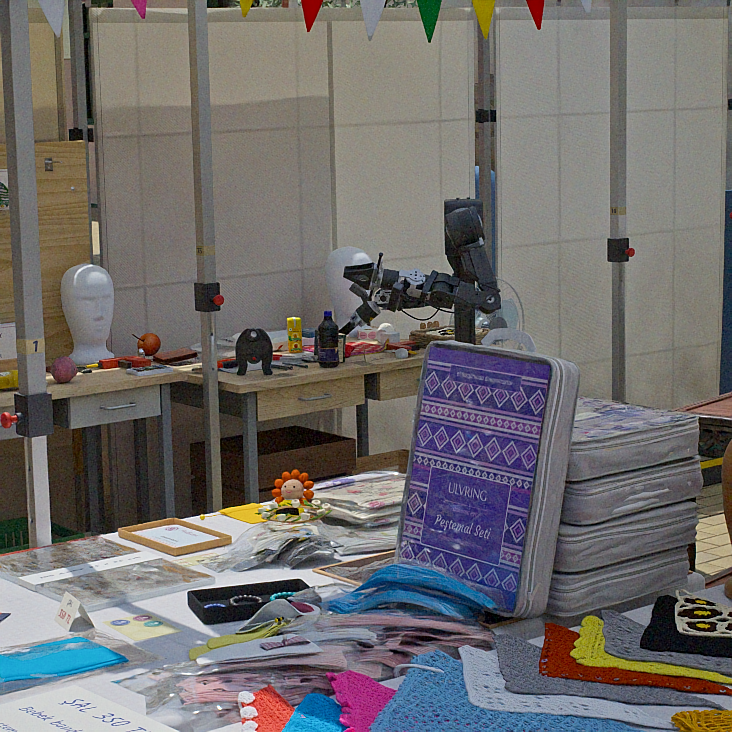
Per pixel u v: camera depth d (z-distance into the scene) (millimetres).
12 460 5692
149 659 2864
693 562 4439
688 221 7410
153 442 6001
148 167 5875
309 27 5382
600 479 3036
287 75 6172
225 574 3328
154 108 5864
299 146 6236
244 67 6058
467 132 6694
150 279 5927
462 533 3060
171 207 5945
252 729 2523
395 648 2814
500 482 3004
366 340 6050
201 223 5223
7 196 5417
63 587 3227
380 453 6126
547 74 6886
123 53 5774
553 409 2947
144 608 3132
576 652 2813
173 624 3040
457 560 3063
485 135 6725
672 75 7267
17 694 2718
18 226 3481
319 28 6234
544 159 6924
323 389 5493
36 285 3512
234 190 6088
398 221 6540
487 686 2685
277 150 6180
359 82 6364
